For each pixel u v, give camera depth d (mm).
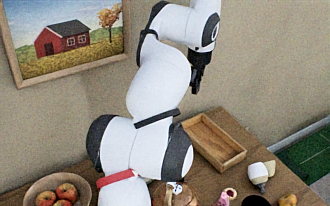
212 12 973
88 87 1388
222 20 1604
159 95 702
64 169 1507
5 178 1410
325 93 2706
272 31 1868
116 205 687
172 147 702
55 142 1452
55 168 1535
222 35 1662
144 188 720
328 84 2645
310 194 1538
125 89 1506
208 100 1892
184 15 944
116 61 1360
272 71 2093
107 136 716
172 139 707
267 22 1800
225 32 1662
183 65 778
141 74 732
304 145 2831
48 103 1324
